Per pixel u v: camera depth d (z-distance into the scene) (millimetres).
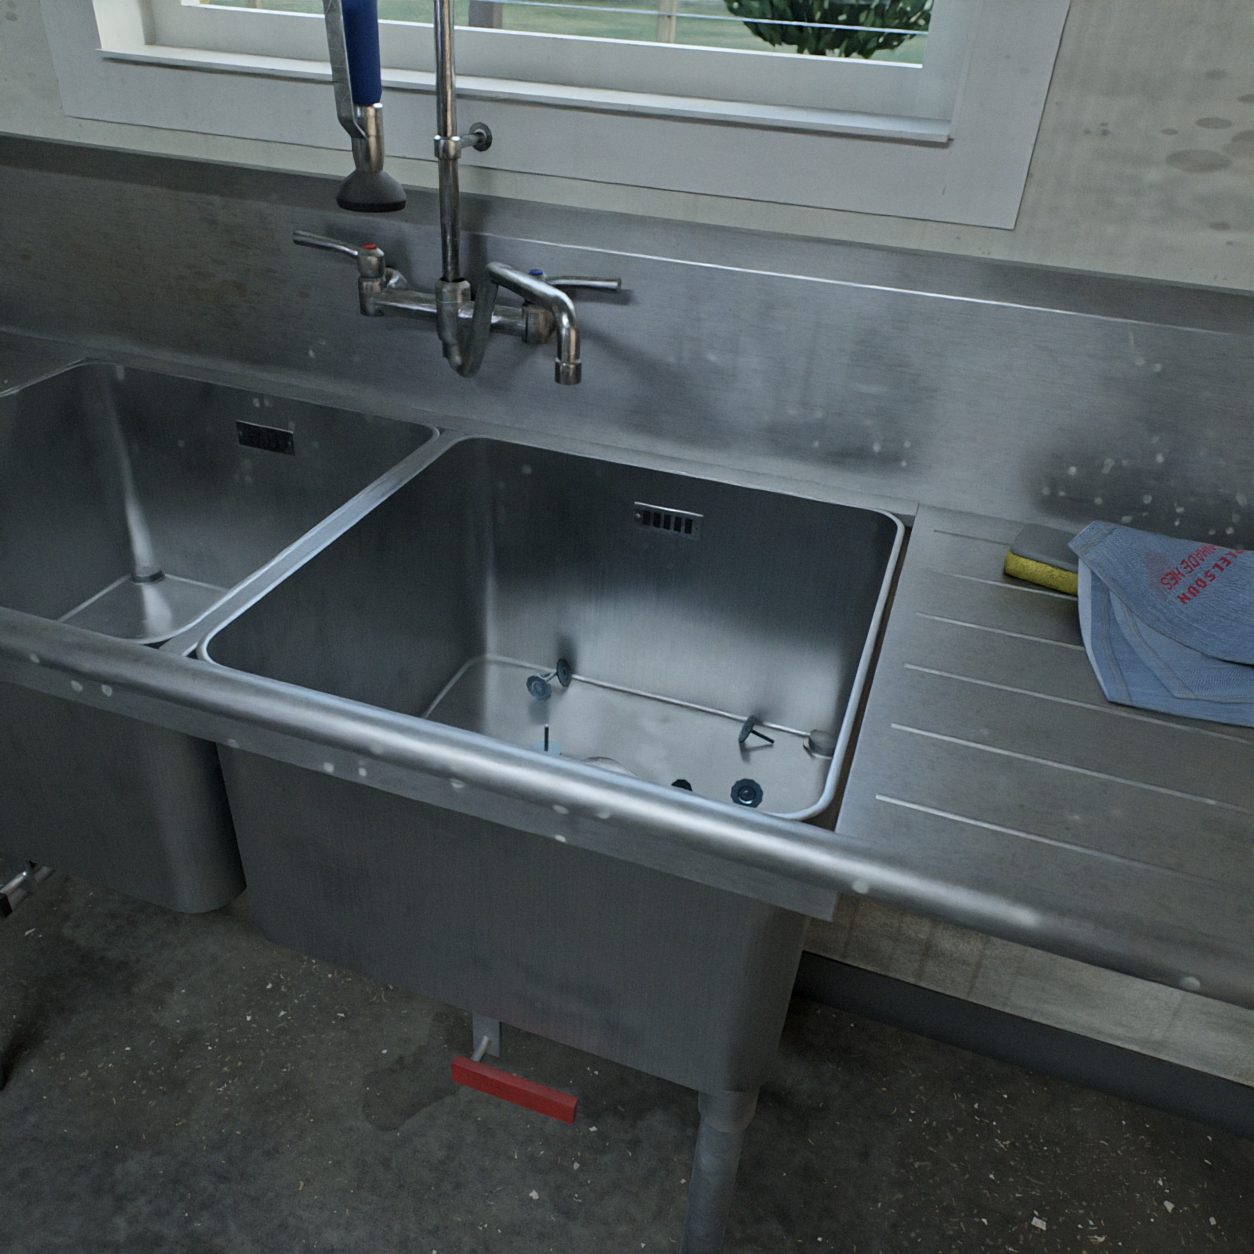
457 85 1162
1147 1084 1553
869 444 1166
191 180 1297
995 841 736
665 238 1145
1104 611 965
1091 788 788
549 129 1158
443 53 1067
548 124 1155
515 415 1296
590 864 825
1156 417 1056
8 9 1311
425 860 891
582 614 1361
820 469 1199
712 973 841
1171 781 799
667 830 720
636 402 1233
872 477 1184
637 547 1283
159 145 1333
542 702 1366
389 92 1197
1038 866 718
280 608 984
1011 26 974
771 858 701
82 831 1046
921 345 1096
